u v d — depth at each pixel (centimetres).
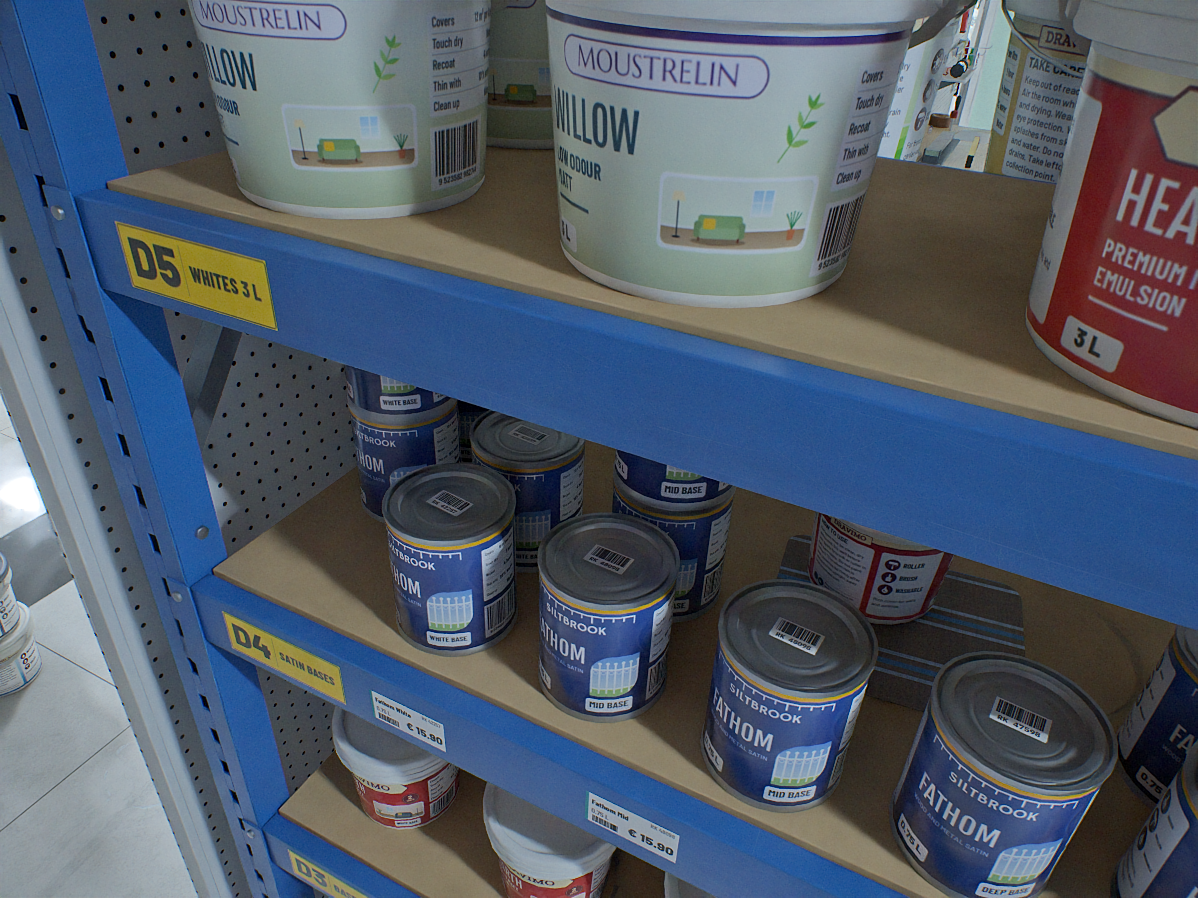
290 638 70.3
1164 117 31.6
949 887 53.0
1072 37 39.8
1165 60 31.1
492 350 45.3
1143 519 33.7
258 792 91.3
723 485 66.4
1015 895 52.0
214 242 51.5
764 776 56.1
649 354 40.8
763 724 53.8
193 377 72.0
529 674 67.0
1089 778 47.5
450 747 66.7
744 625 56.5
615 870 90.5
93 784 198.4
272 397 95.3
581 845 79.4
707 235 40.8
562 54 40.8
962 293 46.3
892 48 38.7
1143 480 33.0
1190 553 33.5
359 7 45.8
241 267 51.4
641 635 59.4
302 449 102.1
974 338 41.5
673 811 57.9
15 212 65.7
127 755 205.2
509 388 46.0
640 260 42.6
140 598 86.8
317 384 101.2
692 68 36.6
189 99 76.1
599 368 42.6
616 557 61.5
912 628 72.6
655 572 60.6
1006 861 50.1
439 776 90.3
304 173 50.7
